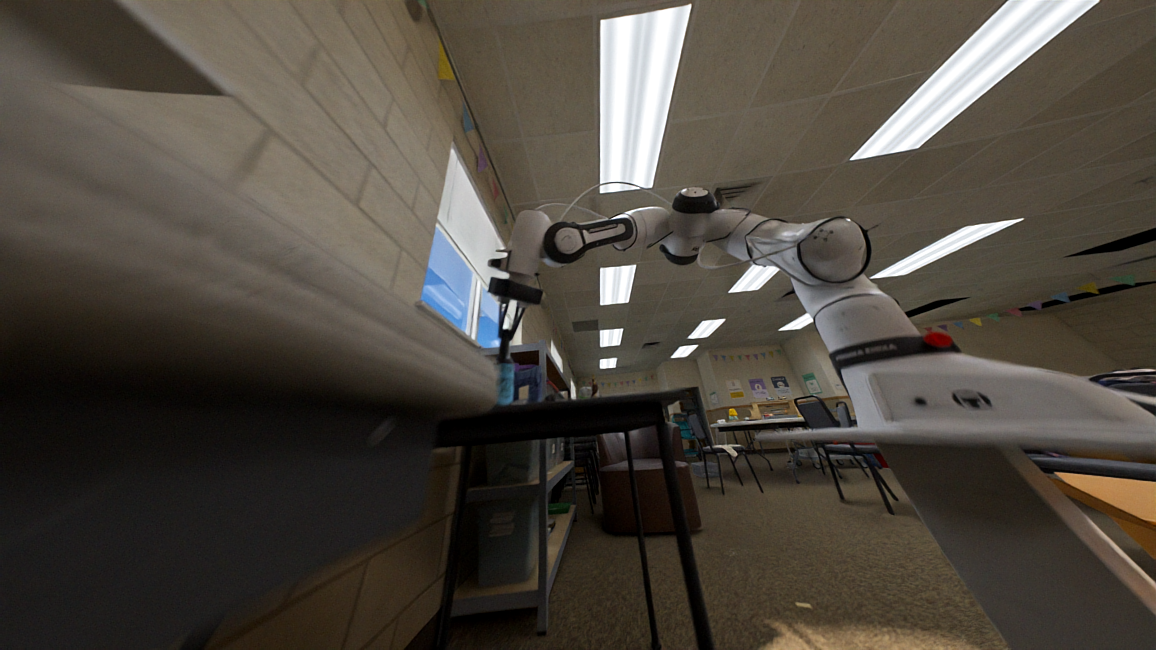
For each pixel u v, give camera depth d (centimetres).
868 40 186.0
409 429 18.6
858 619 107.8
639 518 107.0
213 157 57.0
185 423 9.4
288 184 68.1
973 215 353.7
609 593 126.1
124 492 8.5
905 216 340.5
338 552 13.6
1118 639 33.1
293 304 8.4
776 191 283.6
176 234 6.6
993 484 37.3
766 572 136.5
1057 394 35.1
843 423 371.9
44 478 7.7
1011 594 36.5
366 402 15.9
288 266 8.4
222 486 10.1
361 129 91.9
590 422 52.4
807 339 721.9
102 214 6.0
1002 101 235.5
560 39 166.8
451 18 158.0
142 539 8.8
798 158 252.1
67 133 5.8
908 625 107.0
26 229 5.3
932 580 135.0
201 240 6.8
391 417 17.1
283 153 68.3
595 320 551.9
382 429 16.1
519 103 193.6
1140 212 388.5
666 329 632.1
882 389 43.7
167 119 53.1
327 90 82.3
